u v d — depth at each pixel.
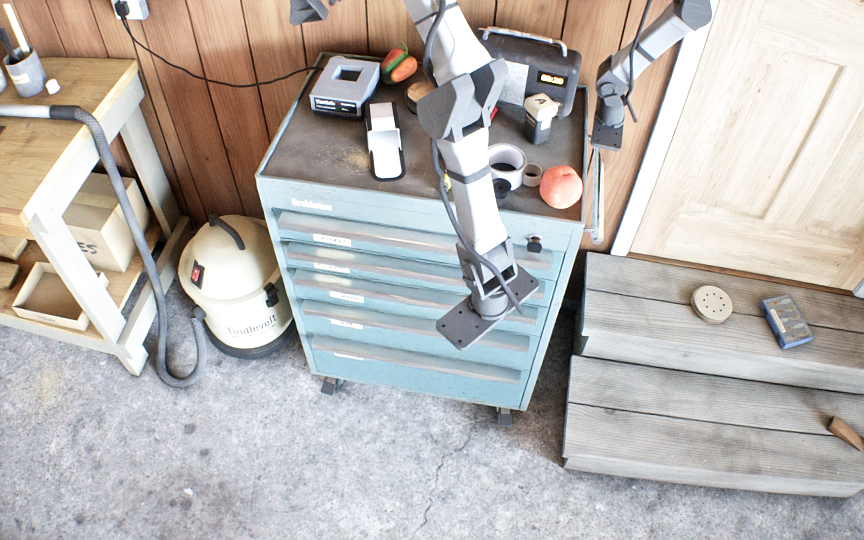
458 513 1.819
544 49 1.322
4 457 1.828
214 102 1.770
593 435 1.789
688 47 1.350
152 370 2.069
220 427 1.957
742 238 1.818
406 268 1.382
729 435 1.785
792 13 1.227
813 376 1.823
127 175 2.109
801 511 1.801
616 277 1.912
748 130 1.514
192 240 1.948
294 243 1.416
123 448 1.890
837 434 1.765
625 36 1.381
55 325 1.887
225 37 1.577
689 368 1.905
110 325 1.837
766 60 1.345
